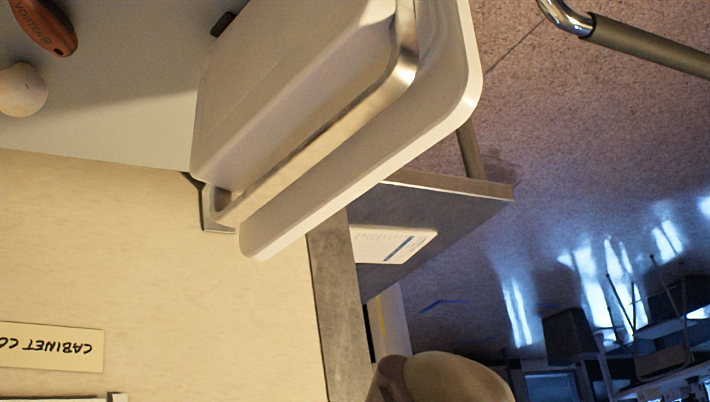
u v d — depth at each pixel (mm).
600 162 3213
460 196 1193
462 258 4069
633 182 3475
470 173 1268
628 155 3191
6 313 535
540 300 5127
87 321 566
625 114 2845
